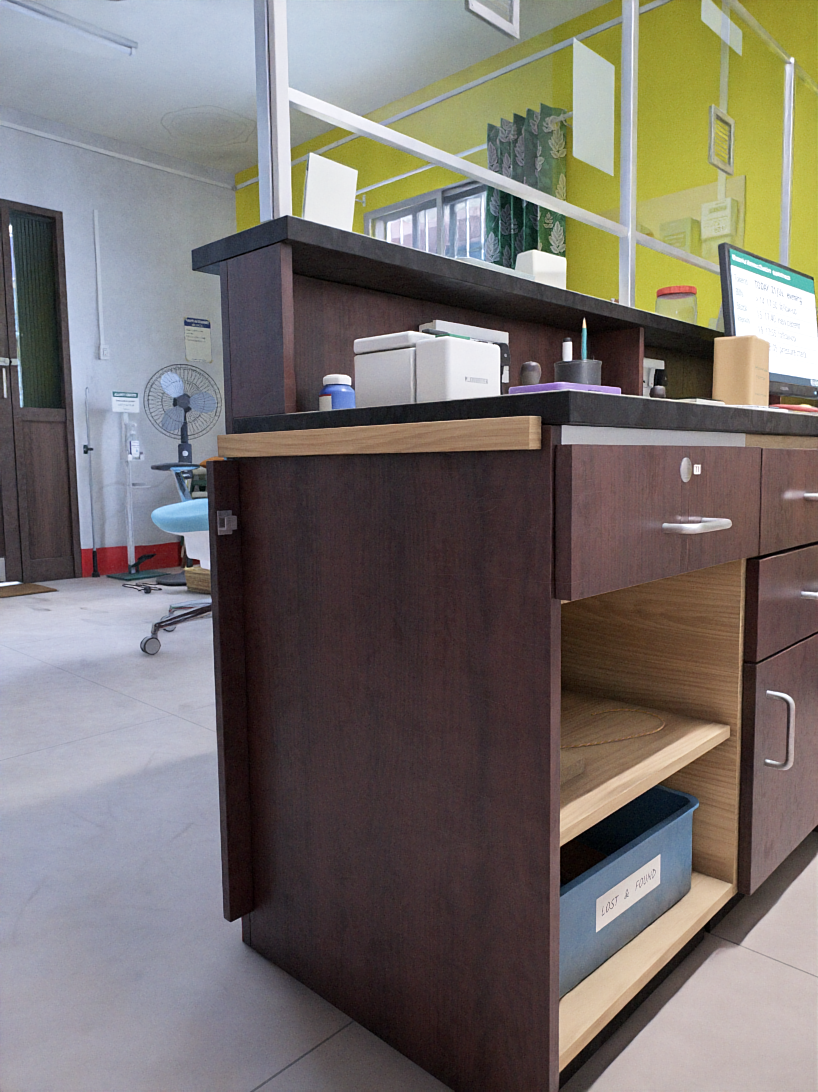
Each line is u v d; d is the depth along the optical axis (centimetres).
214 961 111.2
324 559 96.0
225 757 108.0
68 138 480.0
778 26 310.7
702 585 110.9
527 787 77.2
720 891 109.4
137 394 501.1
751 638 107.9
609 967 93.4
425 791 87.0
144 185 516.5
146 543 531.5
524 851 78.1
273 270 98.4
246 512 106.5
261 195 99.1
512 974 80.4
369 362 95.0
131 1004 102.6
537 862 77.1
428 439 80.0
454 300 134.1
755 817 110.6
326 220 119.7
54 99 445.9
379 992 95.1
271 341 99.8
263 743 108.0
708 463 92.7
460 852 84.1
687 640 113.1
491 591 78.4
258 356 102.0
